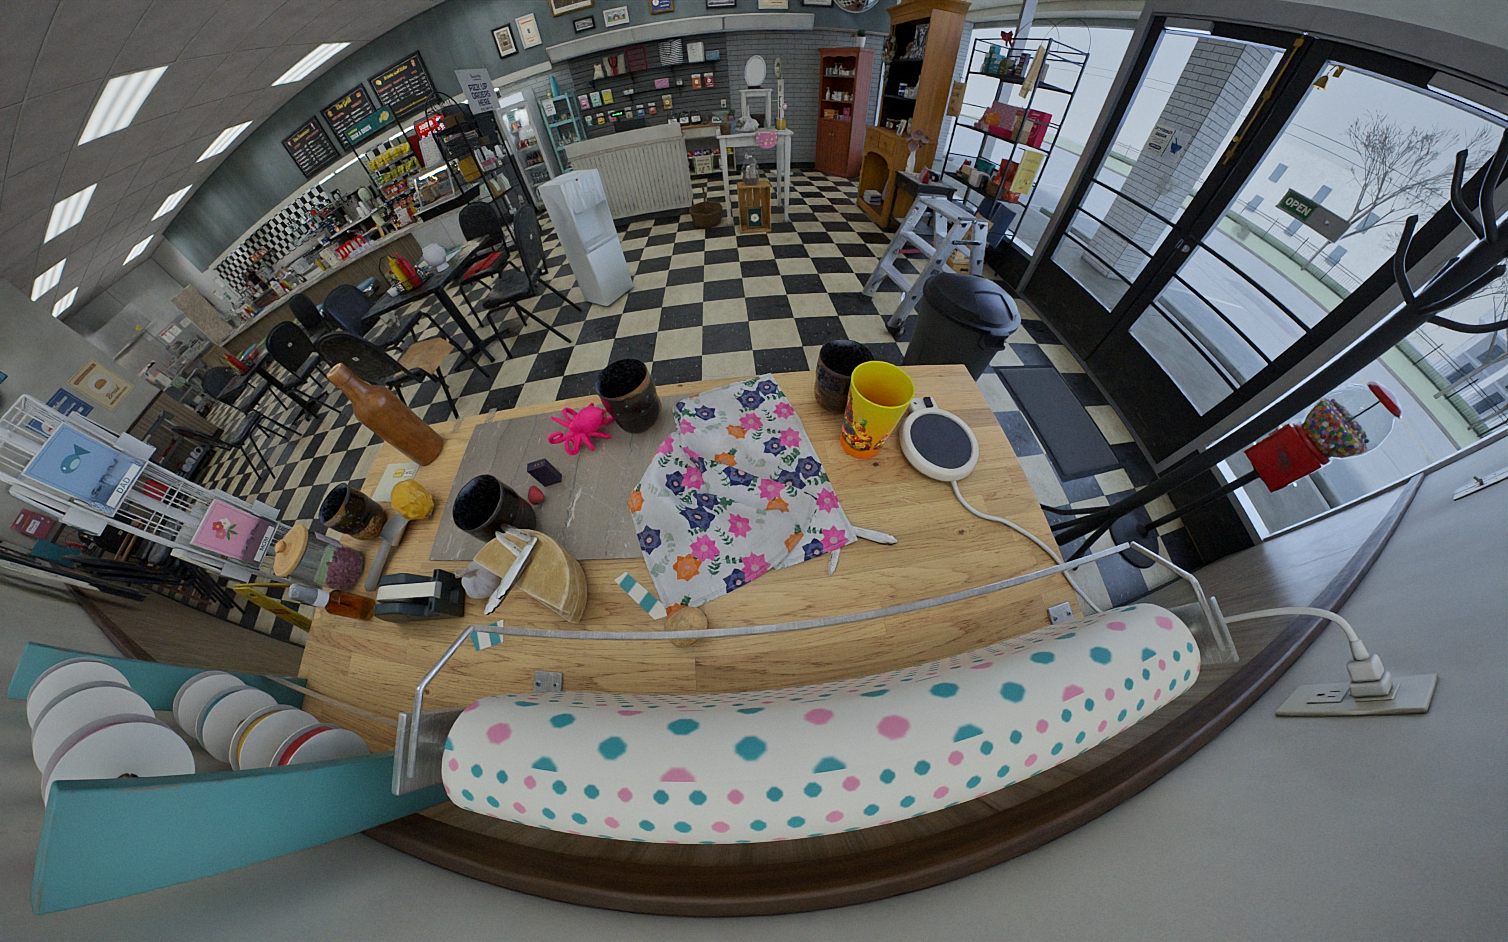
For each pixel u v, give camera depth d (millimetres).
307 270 3411
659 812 136
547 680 324
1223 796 76
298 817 76
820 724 173
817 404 529
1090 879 82
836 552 400
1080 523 874
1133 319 1384
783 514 411
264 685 217
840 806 136
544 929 97
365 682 300
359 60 1688
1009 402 1658
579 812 134
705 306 2215
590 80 3026
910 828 195
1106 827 113
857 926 106
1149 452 1406
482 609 371
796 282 2343
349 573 368
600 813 135
